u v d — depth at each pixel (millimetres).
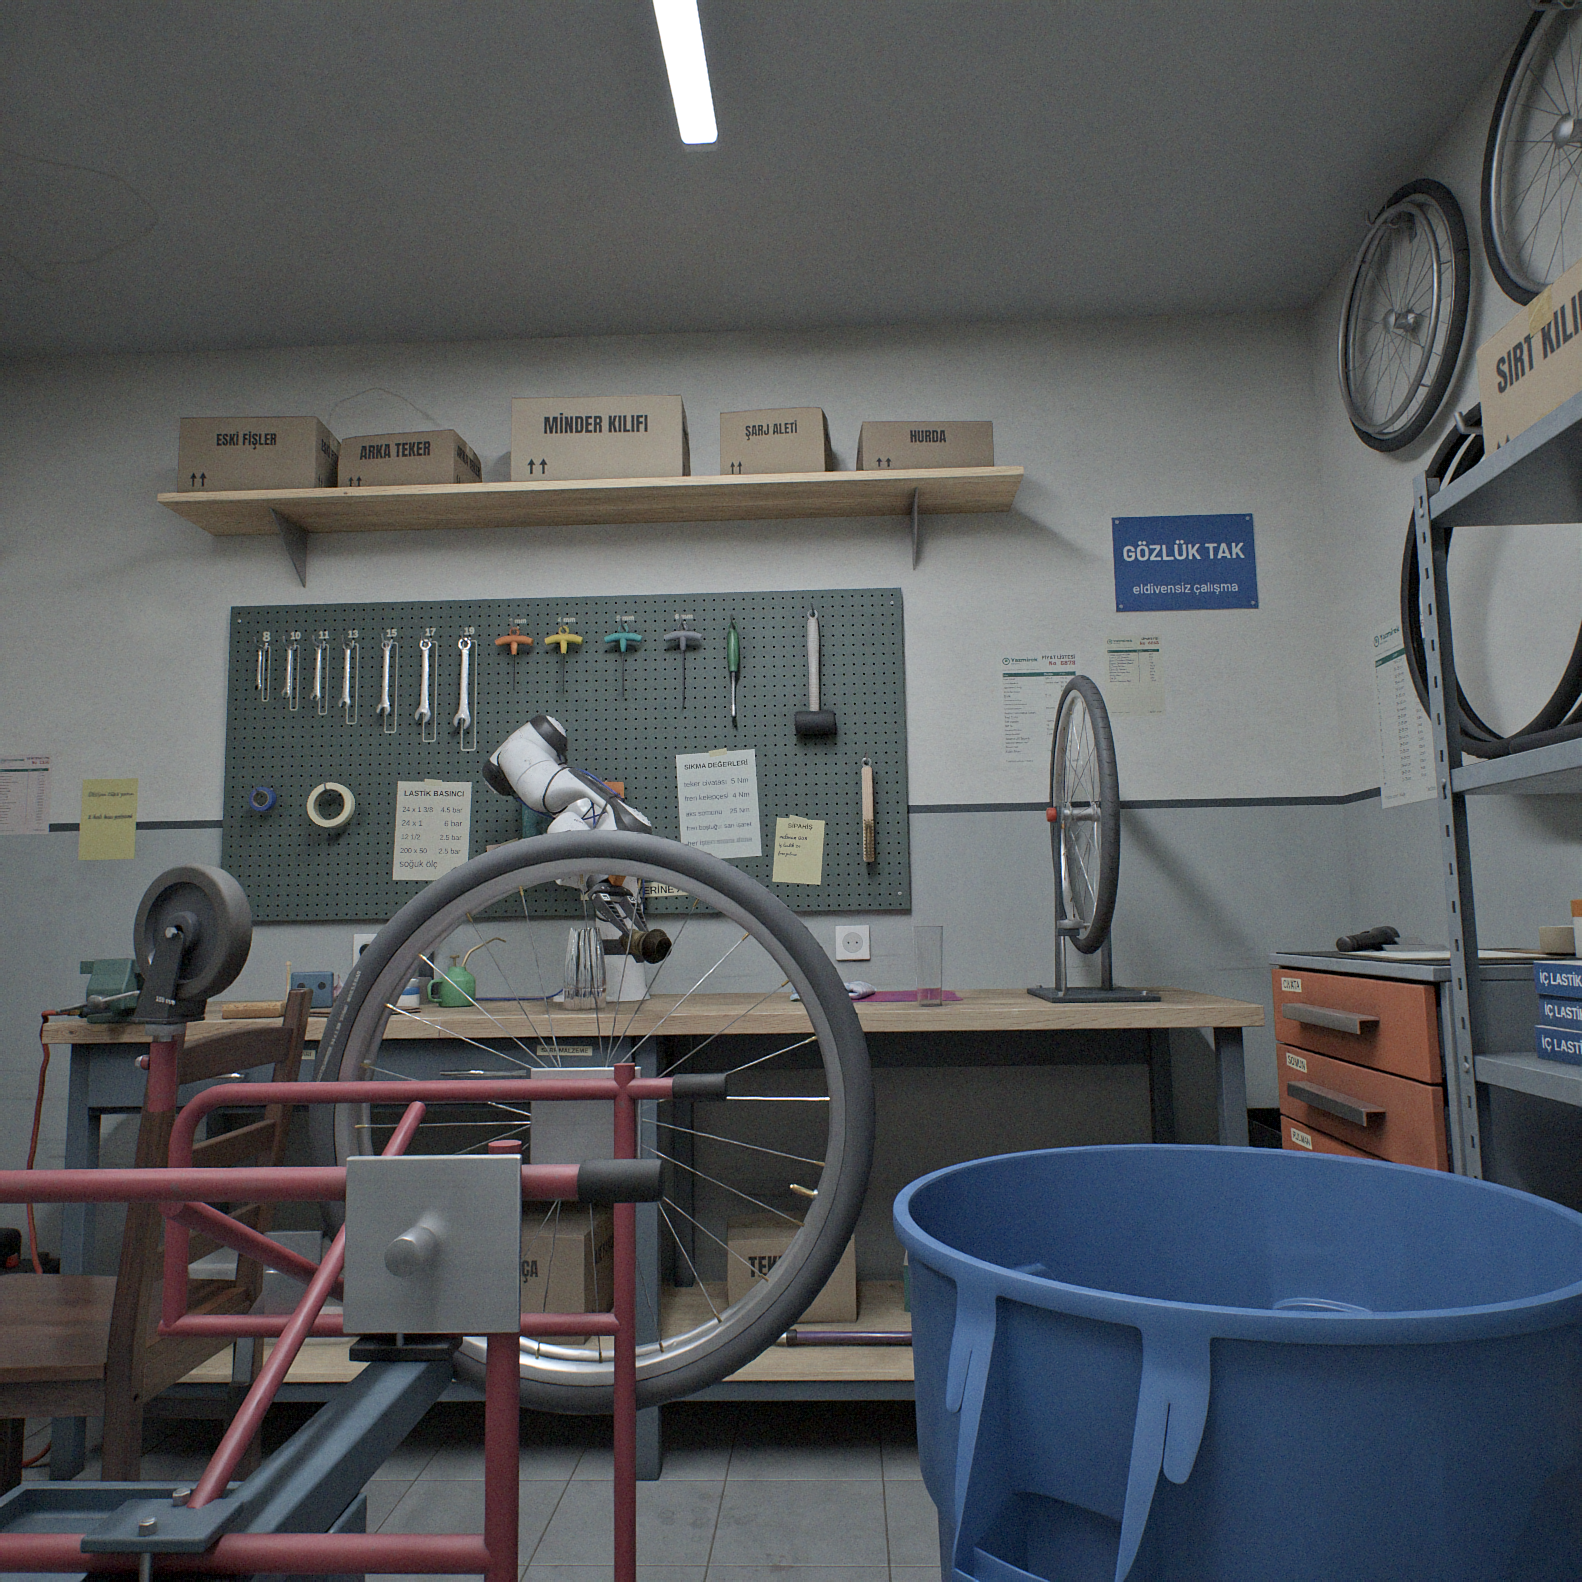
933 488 2880
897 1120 2899
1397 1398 810
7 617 3135
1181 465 3056
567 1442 2428
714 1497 2185
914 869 2966
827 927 2958
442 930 1301
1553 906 2083
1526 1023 1587
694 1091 1190
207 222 2622
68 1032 2347
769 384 3124
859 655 3008
